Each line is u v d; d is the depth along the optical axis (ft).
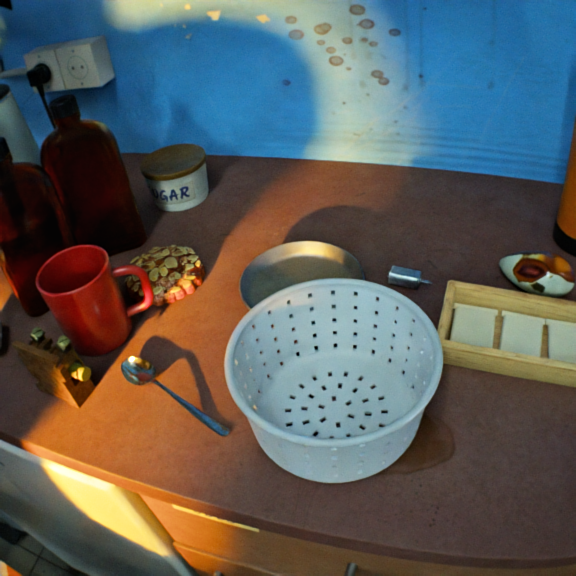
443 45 1.997
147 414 1.522
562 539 1.035
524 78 1.960
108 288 1.617
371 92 2.254
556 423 1.308
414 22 1.971
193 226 2.248
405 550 1.131
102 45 2.437
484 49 1.943
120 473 1.371
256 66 2.338
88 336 1.645
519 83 1.984
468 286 1.635
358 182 2.368
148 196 2.495
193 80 2.485
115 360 1.703
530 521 1.105
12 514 2.857
